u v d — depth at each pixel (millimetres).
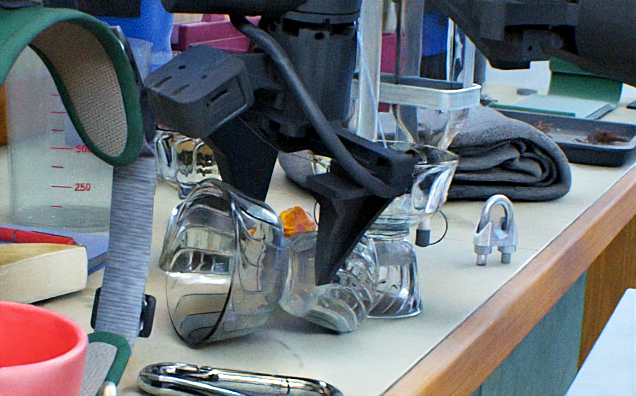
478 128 1479
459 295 1136
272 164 1027
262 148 1019
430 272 1202
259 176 1023
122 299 856
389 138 1457
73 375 615
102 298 861
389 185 911
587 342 2492
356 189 913
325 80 931
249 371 895
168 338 998
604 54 747
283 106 937
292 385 885
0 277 1027
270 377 889
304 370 944
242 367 944
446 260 1244
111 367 842
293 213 1285
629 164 1765
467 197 1488
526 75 3641
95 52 788
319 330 1030
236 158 1008
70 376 612
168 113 903
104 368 843
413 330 1040
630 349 1142
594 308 2477
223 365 947
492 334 1079
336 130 942
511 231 1230
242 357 964
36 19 720
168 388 874
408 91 1161
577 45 756
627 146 1731
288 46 924
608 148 1716
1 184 1473
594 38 746
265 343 996
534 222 1409
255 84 917
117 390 892
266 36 919
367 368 953
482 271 1213
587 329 2488
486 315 1085
